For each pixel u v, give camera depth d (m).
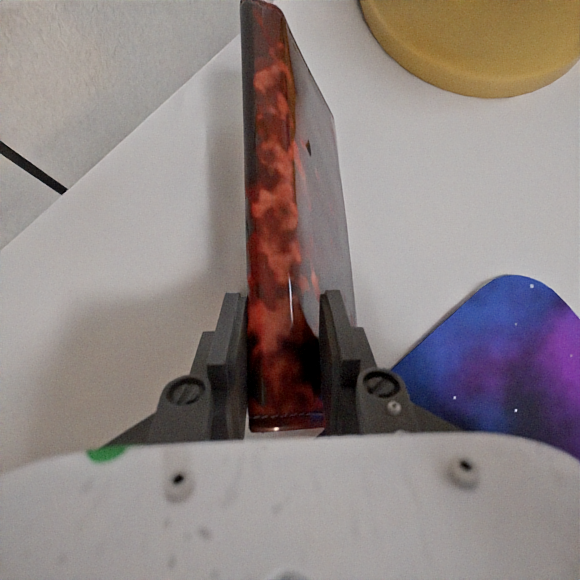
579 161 0.226
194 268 0.207
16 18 0.194
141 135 0.231
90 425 0.185
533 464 0.054
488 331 0.194
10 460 0.181
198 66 0.304
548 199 0.219
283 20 0.169
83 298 0.203
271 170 0.140
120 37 0.240
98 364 0.193
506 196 0.220
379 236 0.213
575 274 0.207
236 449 0.056
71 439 0.183
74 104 0.242
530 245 0.211
